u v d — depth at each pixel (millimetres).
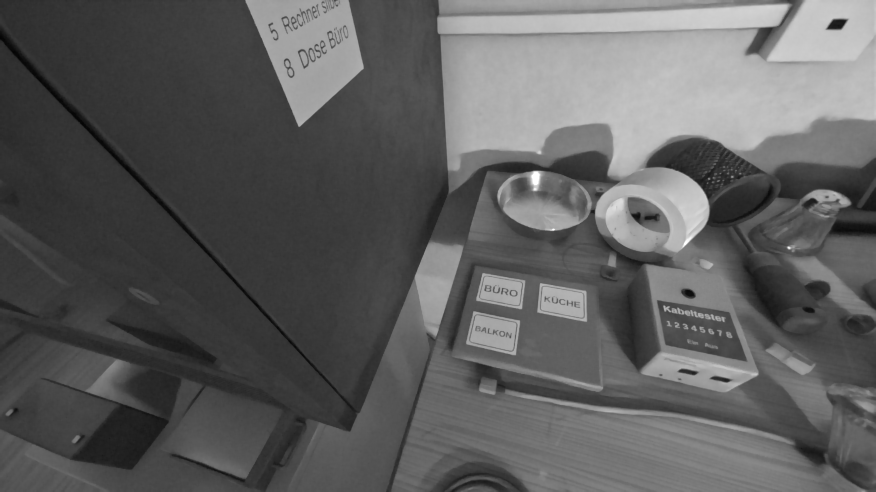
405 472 287
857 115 410
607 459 283
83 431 417
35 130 106
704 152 485
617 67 436
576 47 432
